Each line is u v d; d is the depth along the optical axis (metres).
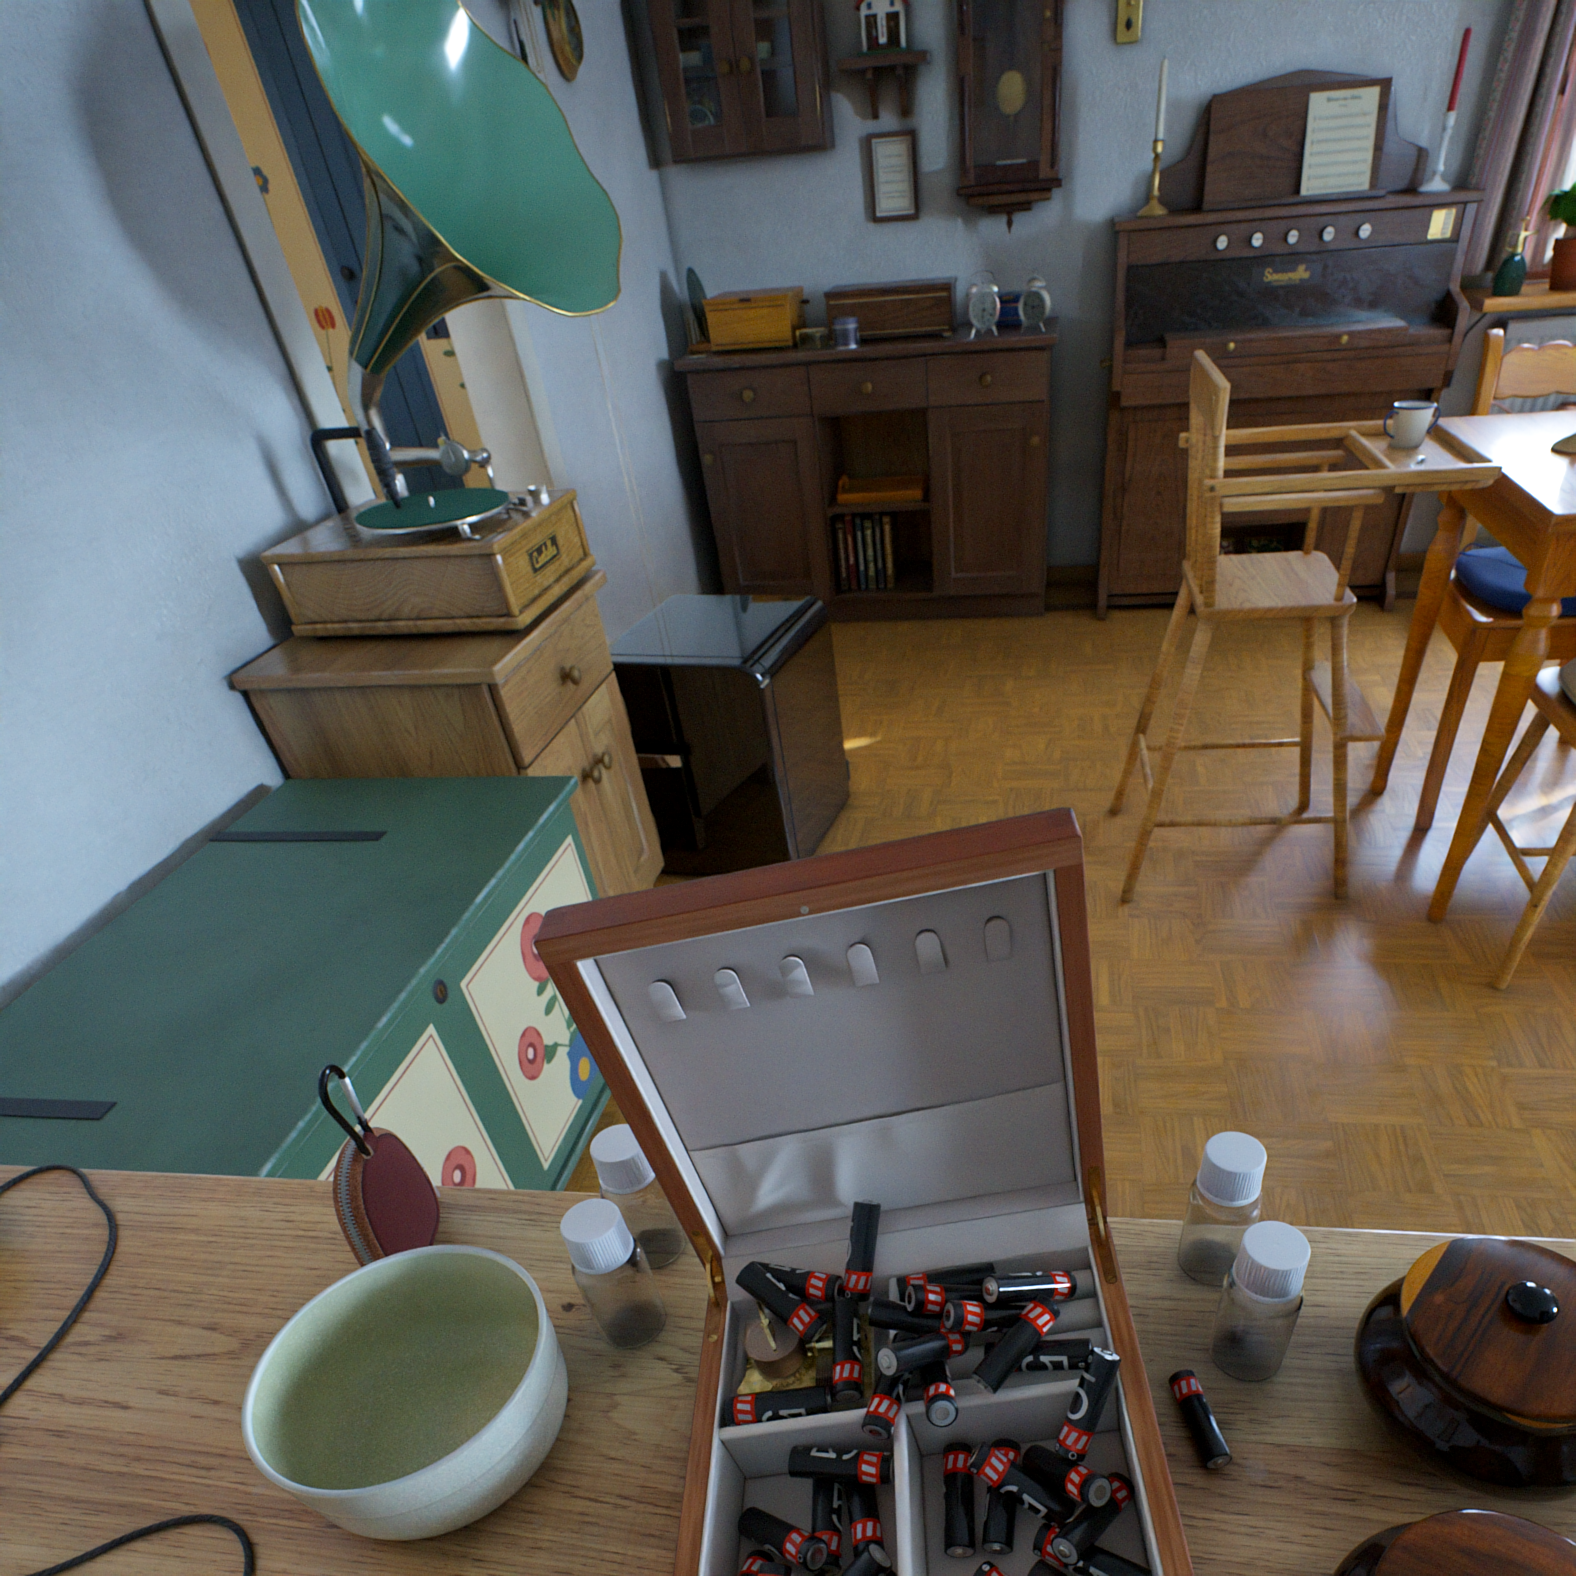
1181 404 3.176
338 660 1.633
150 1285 0.617
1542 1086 1.747
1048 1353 0.454
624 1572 0.470
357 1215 0.545
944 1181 0.501
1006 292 3.238
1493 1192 1.586
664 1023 0.428
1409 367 2.952
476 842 1.472
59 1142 1.051
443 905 1.347
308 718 1.672
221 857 1.494
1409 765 2.628
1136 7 2.837
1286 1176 1.640
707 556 3.791
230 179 1.586
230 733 1.642
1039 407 3.177
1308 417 3.155
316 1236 0.637
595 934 0.378
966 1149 0.485
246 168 1.615
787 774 2.262
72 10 1.340
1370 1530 0.460
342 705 1.648
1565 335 3.143
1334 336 2.925
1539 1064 1.787
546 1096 1.595
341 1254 0.625
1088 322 3.346
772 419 3.287
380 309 1.545
